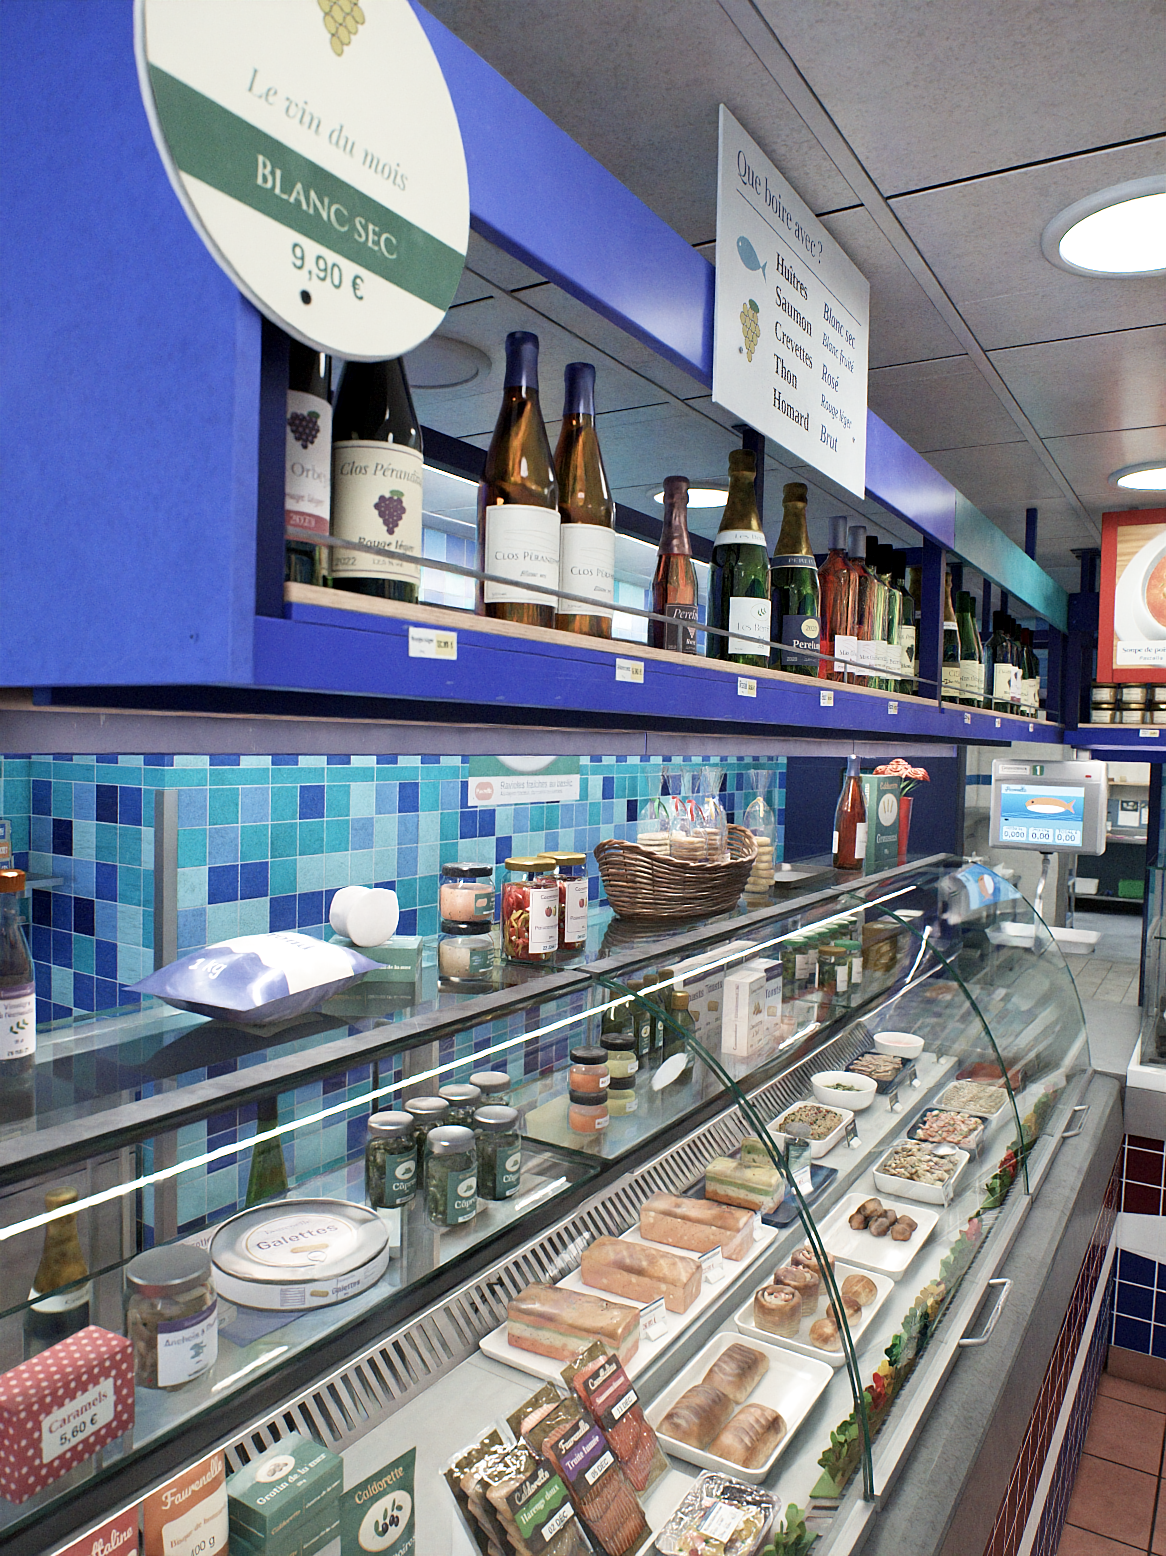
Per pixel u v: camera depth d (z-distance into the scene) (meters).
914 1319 1.720
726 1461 1.380
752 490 1.440
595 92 1.122
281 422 0.676
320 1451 1.232
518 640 0.894
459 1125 1.369
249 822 2.968
